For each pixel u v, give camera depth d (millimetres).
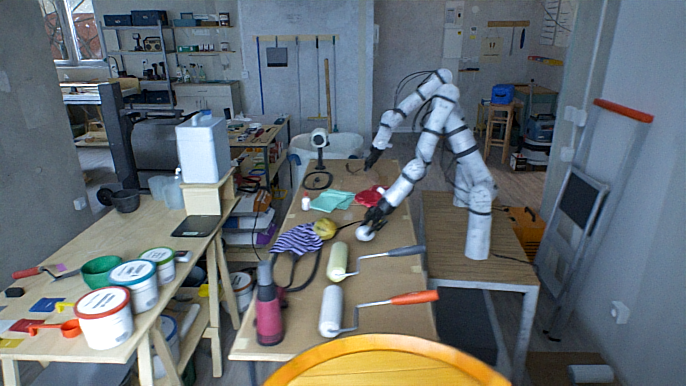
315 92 5339
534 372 2136
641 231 1958
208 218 2000
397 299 1256
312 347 980
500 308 2618
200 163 1970
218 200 2023
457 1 5976
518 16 6080
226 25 6401
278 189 4369
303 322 1292
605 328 2244
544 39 5674
